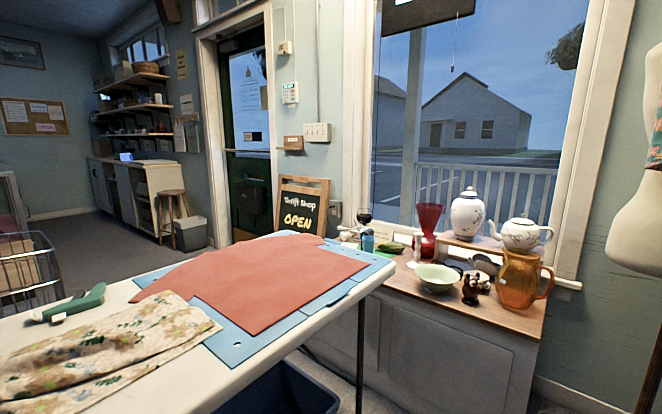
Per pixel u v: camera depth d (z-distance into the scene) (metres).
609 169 1.063
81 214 4.610
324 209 1.924
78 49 4.331
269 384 1.250
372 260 1.037
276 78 2.090
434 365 1.131
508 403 0.981
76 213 4.587
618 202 1.063
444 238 1.314
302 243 1.195
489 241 1.274
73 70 4.323
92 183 4.652
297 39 1.900
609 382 1.175
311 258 1.045
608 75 1.012
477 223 1.235
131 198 3.490
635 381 1.123
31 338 0.640
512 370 0.953
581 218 1.128
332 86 1.788
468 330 1.025
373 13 1.647
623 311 1.108
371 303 1.279
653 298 1.049
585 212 1.117
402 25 1.492
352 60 1.650
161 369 0.553
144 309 0.735
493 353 0.977
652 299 1.052
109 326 0.672
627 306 1.098
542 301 1.071
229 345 0.611
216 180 2.943
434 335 1.108
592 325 1.177
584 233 1.131
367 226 1.927
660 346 0.873
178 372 0.545
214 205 2.988
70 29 3.984
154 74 2.993
